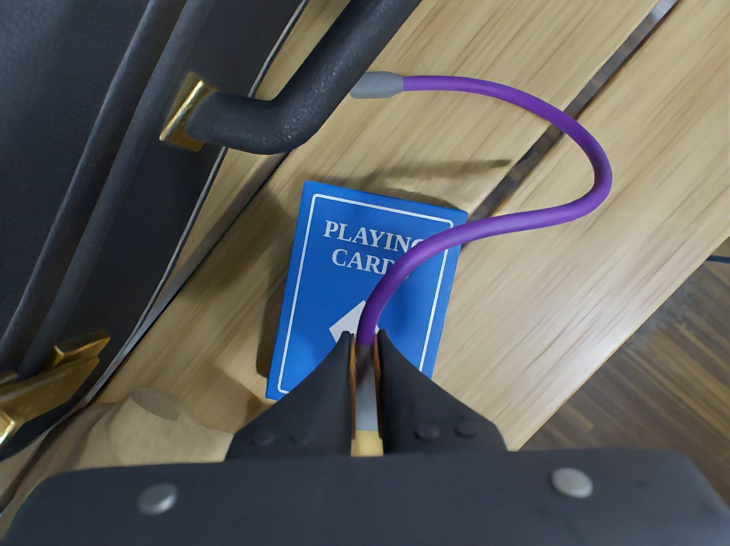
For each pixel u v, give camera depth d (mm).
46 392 166
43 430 227
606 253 214
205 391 241
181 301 238
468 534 72
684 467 86
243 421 240
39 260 141
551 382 222
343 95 170
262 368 236
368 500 79
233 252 233
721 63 202
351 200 205
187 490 83
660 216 210
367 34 161
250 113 167
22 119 114
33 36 108
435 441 102
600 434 1096
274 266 231
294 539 72
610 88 208
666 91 206
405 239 204
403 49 216
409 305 206
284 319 213
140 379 244
